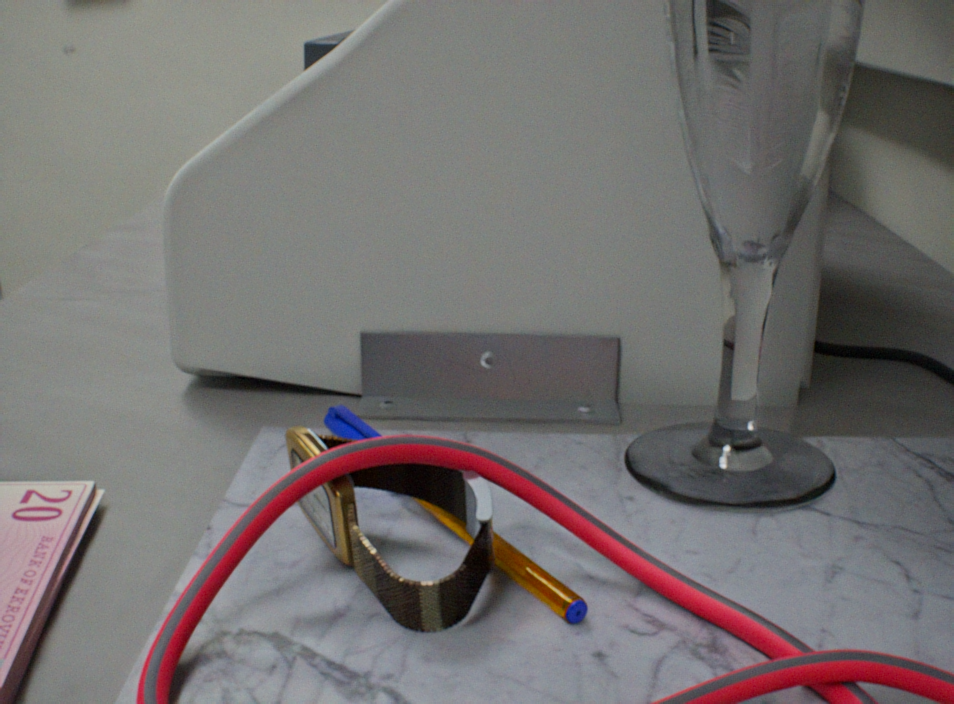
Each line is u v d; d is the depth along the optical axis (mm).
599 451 389
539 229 414
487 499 295
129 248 684
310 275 422
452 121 402
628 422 418
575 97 398
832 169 945
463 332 428
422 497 323
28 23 1913
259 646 269
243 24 1916
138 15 1910
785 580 303
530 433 404
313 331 429
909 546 321
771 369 431
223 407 426
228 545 275
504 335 426
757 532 331
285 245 418
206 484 359
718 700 238
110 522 331
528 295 423
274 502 283
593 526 302
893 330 538
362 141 405
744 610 274
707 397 435
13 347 492
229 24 1916
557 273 420
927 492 357
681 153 404
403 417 416
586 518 303
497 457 307
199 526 331
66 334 512
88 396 434
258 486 357
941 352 506
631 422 418
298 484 286
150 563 308
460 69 395
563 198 410
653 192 409
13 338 505
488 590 298
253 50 1932
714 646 272
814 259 416
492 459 306
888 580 302
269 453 383
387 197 411
